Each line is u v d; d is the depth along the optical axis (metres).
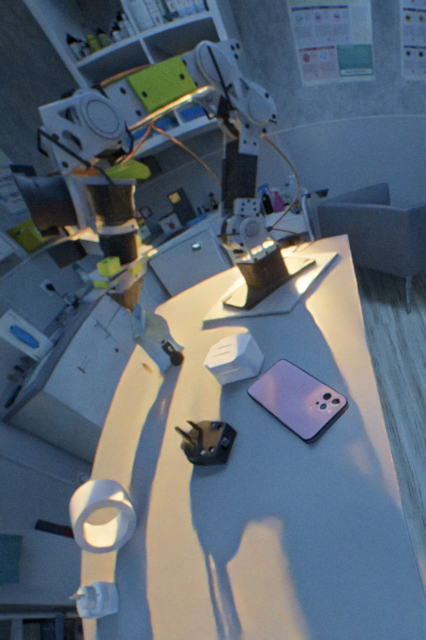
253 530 0.291
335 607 0.269
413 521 1.165
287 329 0.398
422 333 1.522
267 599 0.267
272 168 0.869
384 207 0.912
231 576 0.272
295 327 0.399
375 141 0.888
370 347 1.474
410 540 0.294
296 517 0.298
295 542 0.289
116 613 0.235
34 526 0.472
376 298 1.643
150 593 0.254
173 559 0.272
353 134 0.805
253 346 0.334
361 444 0.328
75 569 0.583
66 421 0.568
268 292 0.417
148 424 0.337
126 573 0.257
